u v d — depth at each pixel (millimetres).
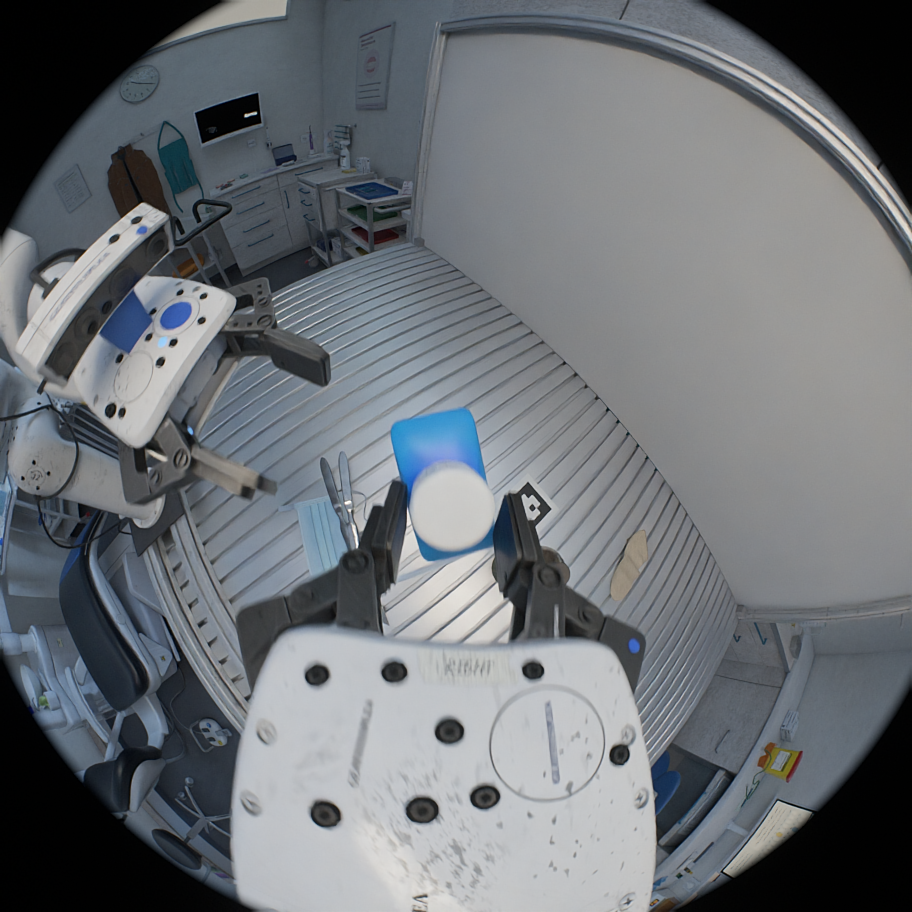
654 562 482
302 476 427
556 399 590
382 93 627
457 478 94
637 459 575
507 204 456
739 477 382
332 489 418
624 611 431
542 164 331
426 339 588
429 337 592
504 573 102
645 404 519
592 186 305
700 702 710
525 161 346
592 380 609
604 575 464
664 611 441
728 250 209
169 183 554
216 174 829
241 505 381
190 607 288
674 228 257
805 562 255
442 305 644
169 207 726
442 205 582
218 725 537
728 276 235
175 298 77
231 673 257
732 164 110
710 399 378
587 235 387
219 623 269
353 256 1293
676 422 472
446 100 299
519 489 492
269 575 360
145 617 544
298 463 433
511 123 287
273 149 982
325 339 543
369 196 885
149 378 68
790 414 240
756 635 550
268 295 119
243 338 118
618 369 530
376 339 565
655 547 497
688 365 386
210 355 100
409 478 121
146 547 258
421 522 94
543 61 134
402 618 373
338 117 918
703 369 363
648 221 283
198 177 729
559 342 622
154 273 1022
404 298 633
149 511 270
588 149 252
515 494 118
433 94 288
